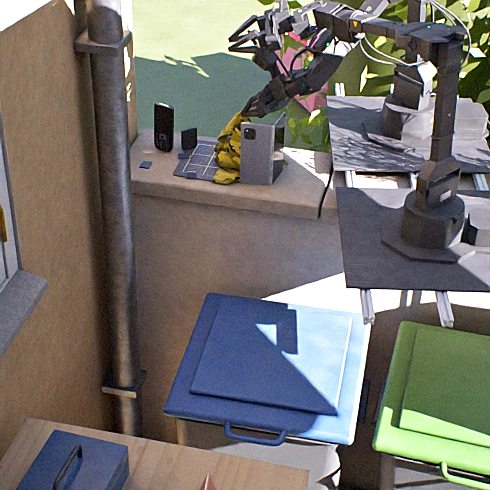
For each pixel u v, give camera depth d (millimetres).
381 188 2341
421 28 2015
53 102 2026
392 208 2272
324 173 2443
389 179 2425
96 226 2393
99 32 2062
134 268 2431
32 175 1976
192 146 2520
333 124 2590
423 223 2102
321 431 2126
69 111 2116
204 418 2162
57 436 1927
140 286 2621
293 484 1939
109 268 2411
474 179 2417
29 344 2096
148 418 2889
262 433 2157
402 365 2298
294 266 2469
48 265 2130
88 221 2332
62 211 2162
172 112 2446
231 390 2203
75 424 2470
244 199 2363
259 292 2540
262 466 1974
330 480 2229
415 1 2345
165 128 2476
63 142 2109
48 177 2057
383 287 2033
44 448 1902
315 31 2218
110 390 2624
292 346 2325
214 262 2520
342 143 2511
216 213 2435
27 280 1981
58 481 1796
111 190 2276
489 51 3437
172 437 2910
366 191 2329
